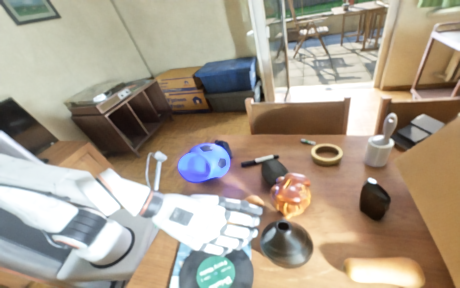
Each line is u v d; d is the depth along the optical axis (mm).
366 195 526
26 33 1640
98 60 2221
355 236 511
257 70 2561
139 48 2719
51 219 587
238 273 485
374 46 3487
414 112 750
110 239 713
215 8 2168
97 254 672
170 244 588
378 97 2273
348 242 503
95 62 2189
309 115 897
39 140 1477
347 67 3107
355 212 561
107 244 700
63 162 1439
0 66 1500
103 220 682
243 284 465
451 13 1715
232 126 2362
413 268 392
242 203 467
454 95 1445
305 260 438
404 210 539
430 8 1768
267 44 1496
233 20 2212
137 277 530
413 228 499
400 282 392
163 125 2707
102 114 1815
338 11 3403
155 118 2459
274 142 876
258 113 969
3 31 1510
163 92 2512
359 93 2420
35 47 1697
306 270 471
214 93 2490
